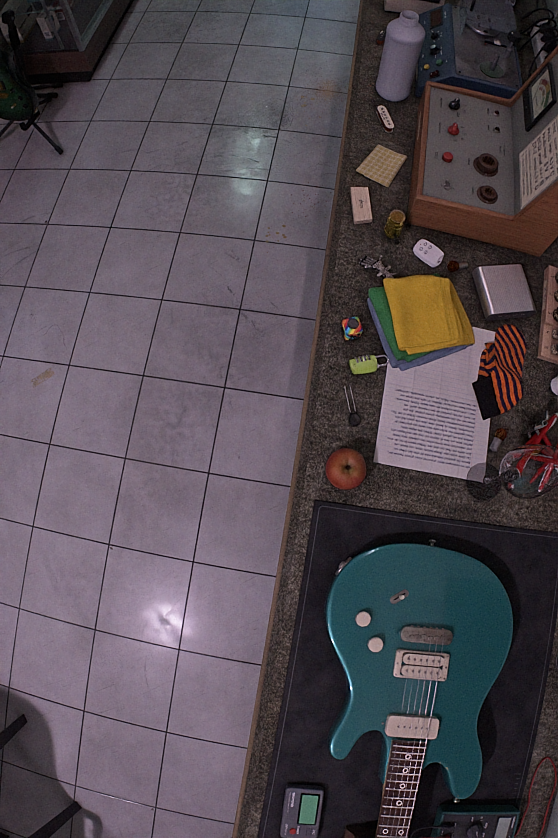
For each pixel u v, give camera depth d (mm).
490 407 858
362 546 815
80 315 1781
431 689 702
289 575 810
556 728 738
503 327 894
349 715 691
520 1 1132
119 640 1536
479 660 715
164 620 1550
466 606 741
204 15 2154
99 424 1691
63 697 1492
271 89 2012
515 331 891
